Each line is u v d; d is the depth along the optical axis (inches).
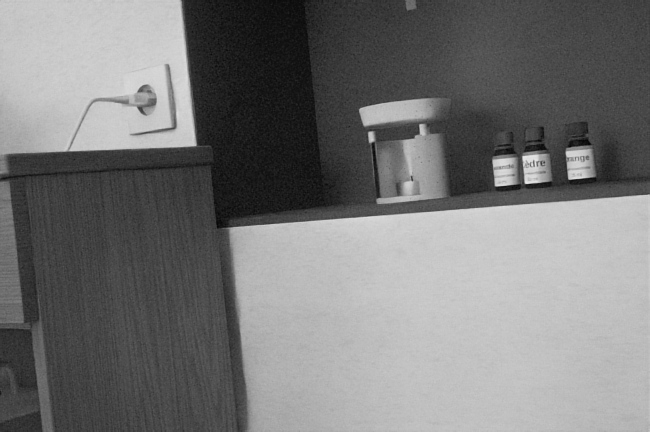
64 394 38.42
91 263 39.85
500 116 47.40
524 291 37.03
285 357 44.81
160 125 48.25
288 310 44.47
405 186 44.78
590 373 35.64
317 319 43.45
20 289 37.32
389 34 51.00
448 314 39.21
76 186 39.53
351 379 42.53
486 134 47.95
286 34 52.97
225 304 46.93
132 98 47.50
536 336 36.87
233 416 45.56
